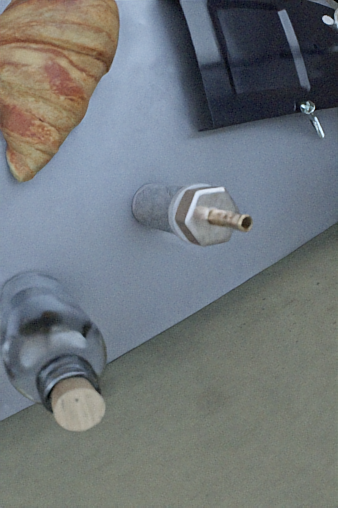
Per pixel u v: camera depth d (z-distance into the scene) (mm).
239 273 249
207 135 222
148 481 158
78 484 167
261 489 132
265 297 262
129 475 165
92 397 111
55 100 156
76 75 160
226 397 192
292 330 219
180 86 209
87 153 197
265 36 204
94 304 215
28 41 143
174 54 204
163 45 200
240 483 140
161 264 226
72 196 199
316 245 299
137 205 213
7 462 195
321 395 166
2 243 189
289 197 254
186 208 158
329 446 137
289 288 260
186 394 205
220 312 267
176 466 161
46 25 139
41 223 195
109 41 157
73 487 166
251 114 206
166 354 246
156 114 207
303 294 247
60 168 194
